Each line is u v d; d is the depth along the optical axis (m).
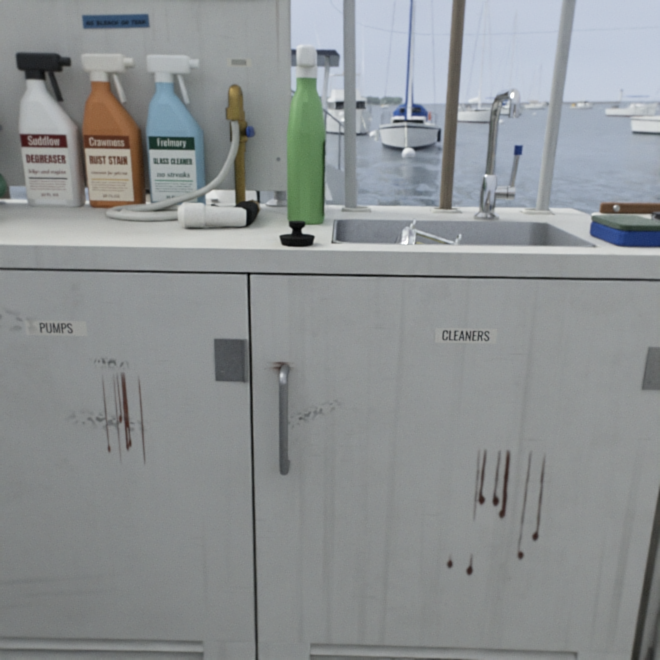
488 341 0.867
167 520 0.955
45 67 1.174
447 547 0.958
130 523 0.958
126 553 0.973
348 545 0.961
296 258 0.842
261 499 0.942
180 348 0.880
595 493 0.928
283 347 0.876
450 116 1.208
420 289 0.850
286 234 0.884
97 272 0.853
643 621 1.118
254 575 0.991
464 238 1.125
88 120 1.186
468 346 0.870
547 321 0.858
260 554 0.968
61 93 1.237
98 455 0.928
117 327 0.873
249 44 1.206
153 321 0.870
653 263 0.834
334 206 1.312
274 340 0.874
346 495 0.938
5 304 0.868
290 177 1.039
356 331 0.868
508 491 0.930
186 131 1.184
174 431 0.915
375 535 0.955
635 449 0.907
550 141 1.206
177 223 1.051
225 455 0.924
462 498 0.935
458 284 0.847
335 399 0.896
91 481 0.940
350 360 0.880
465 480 0.927
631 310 0.852
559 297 0.849
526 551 0.957
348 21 1.158
